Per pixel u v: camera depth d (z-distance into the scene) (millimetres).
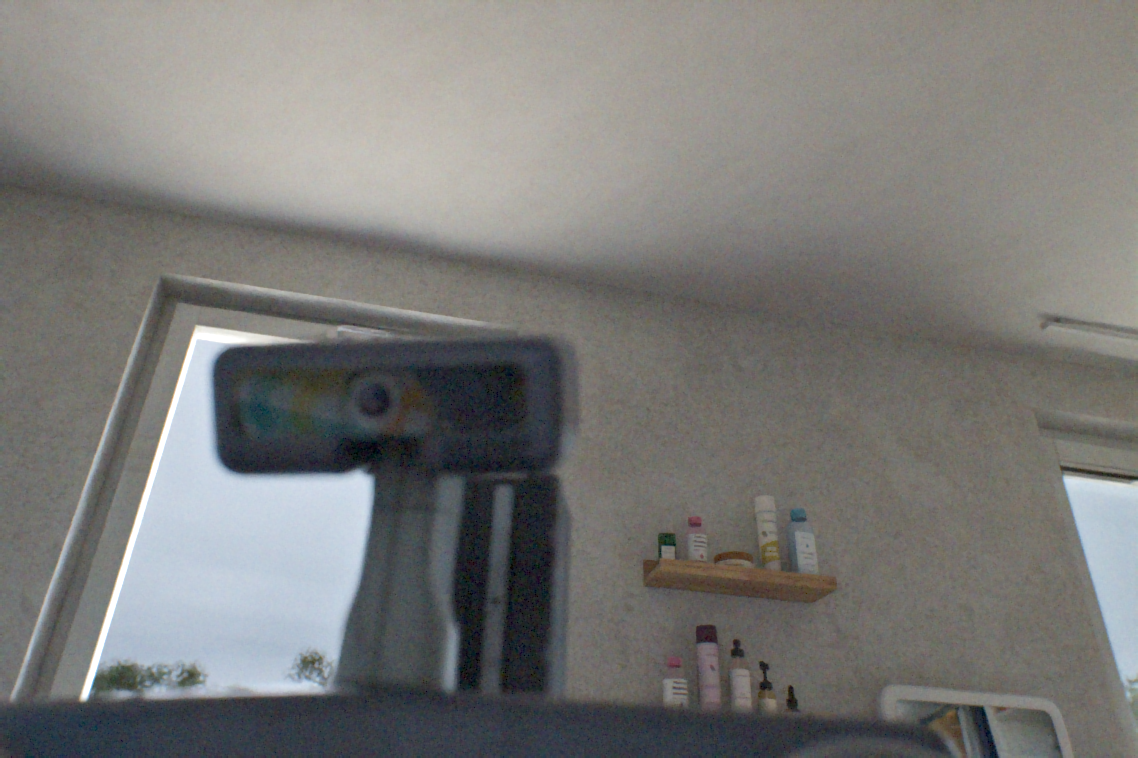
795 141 1912
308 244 2229
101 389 1910
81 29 1712
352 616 412
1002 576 2219
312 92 1833
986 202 2062
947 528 2254
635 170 2005
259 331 2136
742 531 2108
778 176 2008
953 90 1776
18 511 1744
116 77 1814
